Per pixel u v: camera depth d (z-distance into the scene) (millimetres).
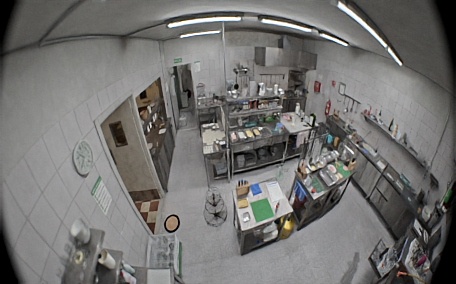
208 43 4212
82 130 815
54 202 400
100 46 1027
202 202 2880
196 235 2304
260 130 3205
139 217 1685
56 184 450
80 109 789
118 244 1072
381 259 828
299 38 4634
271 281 1604
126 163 2339
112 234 1020
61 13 254
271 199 1822
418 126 864
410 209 789
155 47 3138
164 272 1116
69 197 564
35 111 283
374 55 1863
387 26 487
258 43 4512
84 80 825
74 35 577
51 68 398
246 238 2045
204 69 4558
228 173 3139
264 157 3352
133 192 2674
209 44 4233
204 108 4484
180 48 4078
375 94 2076
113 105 1361
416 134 929
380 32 665
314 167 2157
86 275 394
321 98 4317
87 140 880
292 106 5111
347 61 2842
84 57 787
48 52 338
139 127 2148
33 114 266
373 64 1962
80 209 662
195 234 2318
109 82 1277
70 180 607
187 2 1101
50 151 425
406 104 1162
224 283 1661
